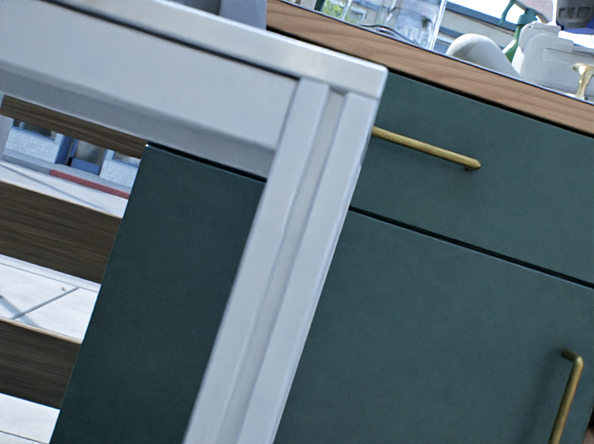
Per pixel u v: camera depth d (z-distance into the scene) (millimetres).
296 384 838
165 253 825
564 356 847
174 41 365
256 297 350
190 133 700
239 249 829
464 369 847
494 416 851
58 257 1408
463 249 842
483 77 835
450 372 847
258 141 353
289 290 349
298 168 349
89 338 824
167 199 823
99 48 359
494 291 846
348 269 836
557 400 854
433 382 846
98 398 827
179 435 833
